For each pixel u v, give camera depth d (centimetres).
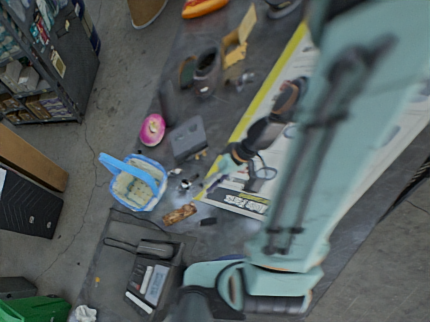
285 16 44.0
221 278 33.7
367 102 9.5
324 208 13.2
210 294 36.9
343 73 9.1
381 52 8.2
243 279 23.9
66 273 225.8
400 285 88.1
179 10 149.6
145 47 166.9
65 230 227.6
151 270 53.7
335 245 39.2
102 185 194.3
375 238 92.5
